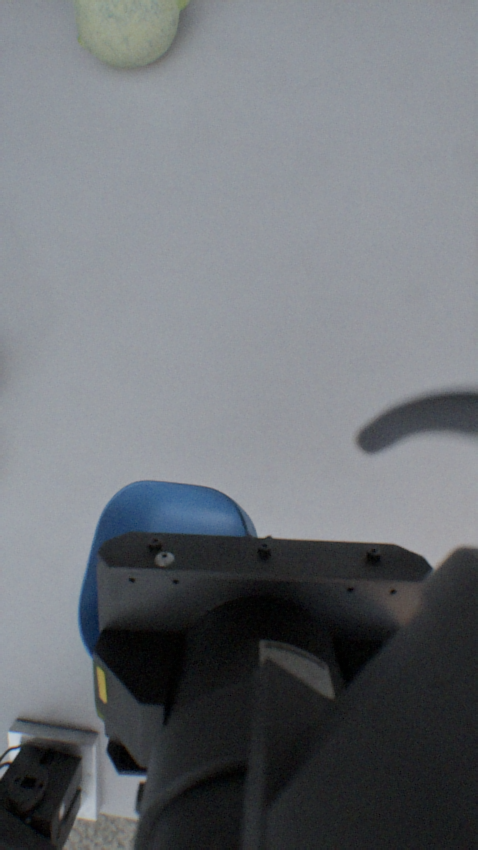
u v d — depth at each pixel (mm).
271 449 395
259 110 347
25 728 482
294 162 350
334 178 348
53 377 413
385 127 337
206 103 351
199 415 399
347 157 344
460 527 384
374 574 116
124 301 390
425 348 361
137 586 125
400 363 366
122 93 359
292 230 359
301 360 377
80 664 468
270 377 384
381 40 327
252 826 53
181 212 369
